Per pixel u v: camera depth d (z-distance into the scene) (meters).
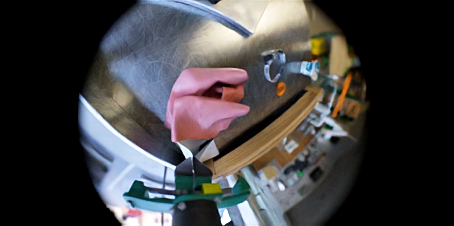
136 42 0.064
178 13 0.065
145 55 0.082
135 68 0.084
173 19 0.068
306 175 2.121
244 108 0.124
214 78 0.098
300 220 1.111
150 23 0.058
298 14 0.093
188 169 0.101
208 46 0.111
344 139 2.006
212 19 0.086
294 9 0.084
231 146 0.271
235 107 0.118
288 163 1.389
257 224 0.321
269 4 0.079
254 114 0.226
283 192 2.195
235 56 0.134
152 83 0.110
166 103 0.137
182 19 0.073
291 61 0.173
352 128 1.697
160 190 0.066
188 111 0.106
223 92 0.118
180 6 0.058
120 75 0.076
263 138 0.223
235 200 0.085
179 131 0.107
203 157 0.235
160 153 0.147
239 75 0.109
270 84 0.192
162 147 0.162
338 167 1.806
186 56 0.109
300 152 1.381
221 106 0.111
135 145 0.102
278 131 0.212
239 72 0.108
